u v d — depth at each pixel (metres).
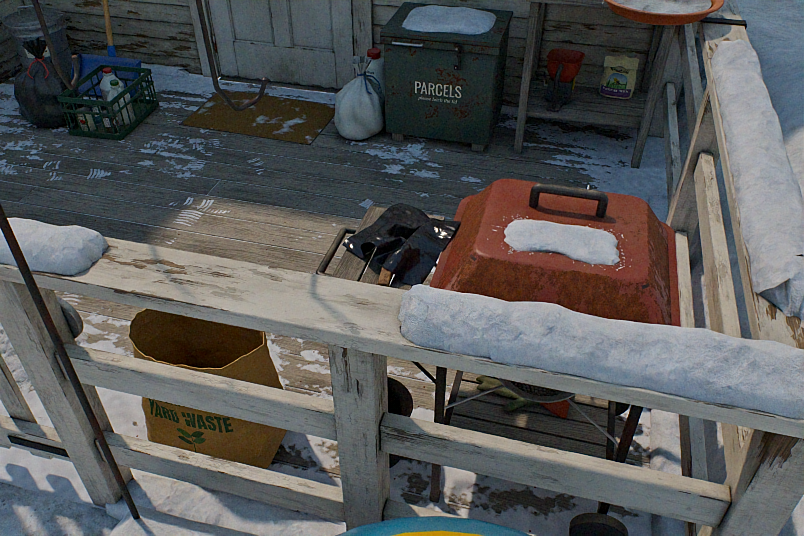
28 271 1.007
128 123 3.702
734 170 1.571
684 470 1.741
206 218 3.035
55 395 1.620
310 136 3.597
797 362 1.046
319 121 3.726
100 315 2.551
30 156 3.463
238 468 1.681
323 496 1.621
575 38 3.499
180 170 3.352
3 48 4.122
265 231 2.959
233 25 3.975
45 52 3.935
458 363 1.149
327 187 3.229
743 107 1.736
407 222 1.730
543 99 3.463
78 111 3.522
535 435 1.858
